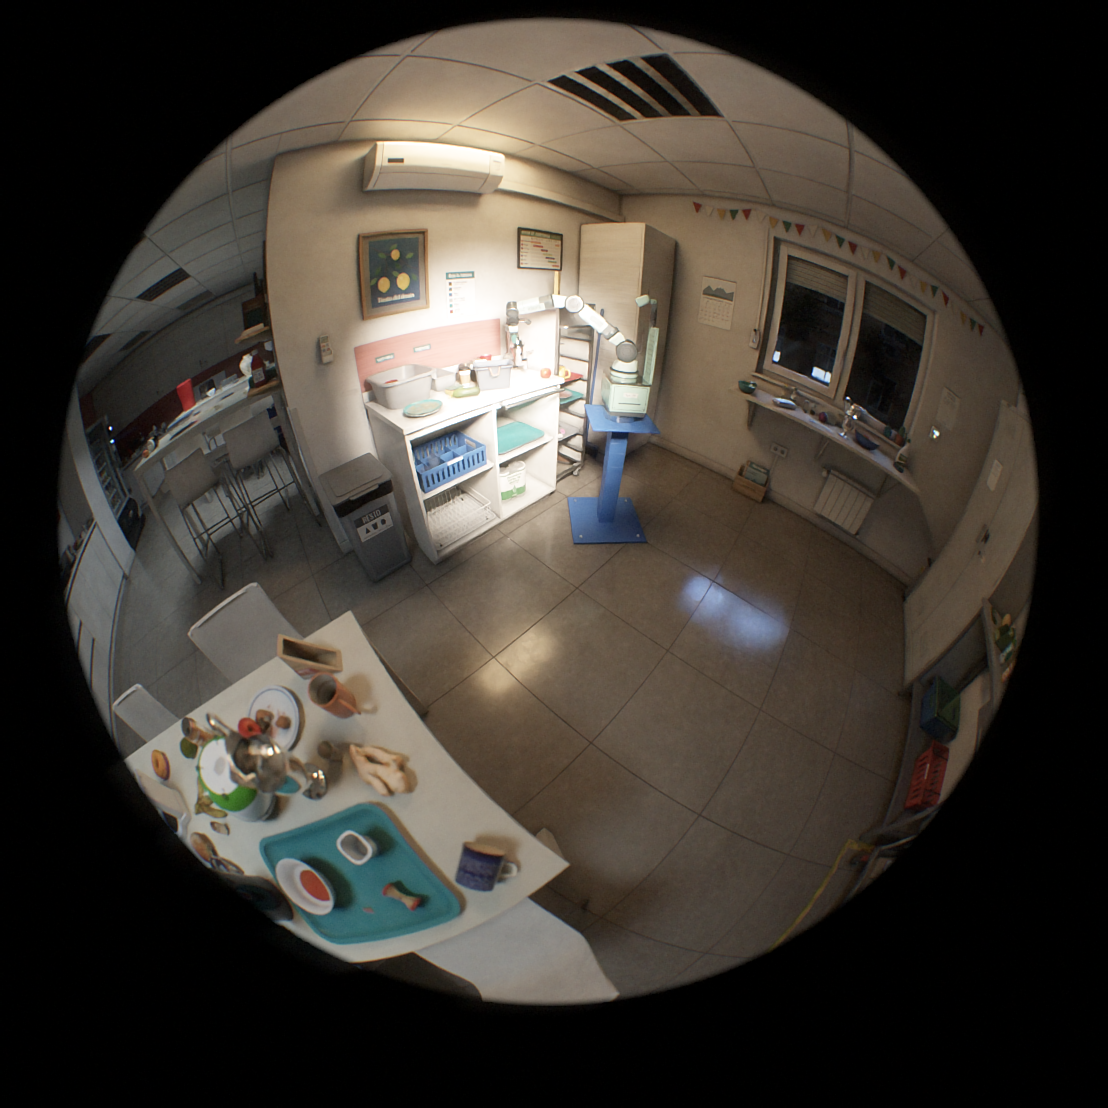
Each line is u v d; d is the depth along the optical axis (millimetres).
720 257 1795
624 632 1545
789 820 623
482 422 1723
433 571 1828
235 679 636
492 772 991
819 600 1603
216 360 2681
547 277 2036
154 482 2210
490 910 226
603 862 670
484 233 1506
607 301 2183
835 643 1329
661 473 2743
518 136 929
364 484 1426
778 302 1726
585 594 1738
